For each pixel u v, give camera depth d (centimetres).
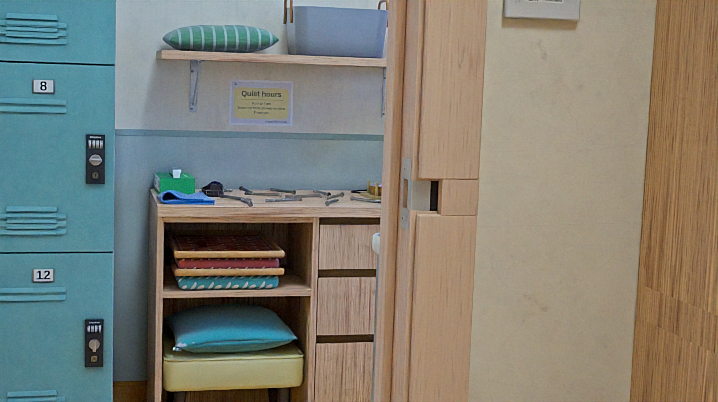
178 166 347.7
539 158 116.8
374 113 361.3
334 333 322.3
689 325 110.8
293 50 335.1
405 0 115.8
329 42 330.2
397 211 118.5
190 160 348.4
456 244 114.4
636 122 119.0
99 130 296.4
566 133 117.2
